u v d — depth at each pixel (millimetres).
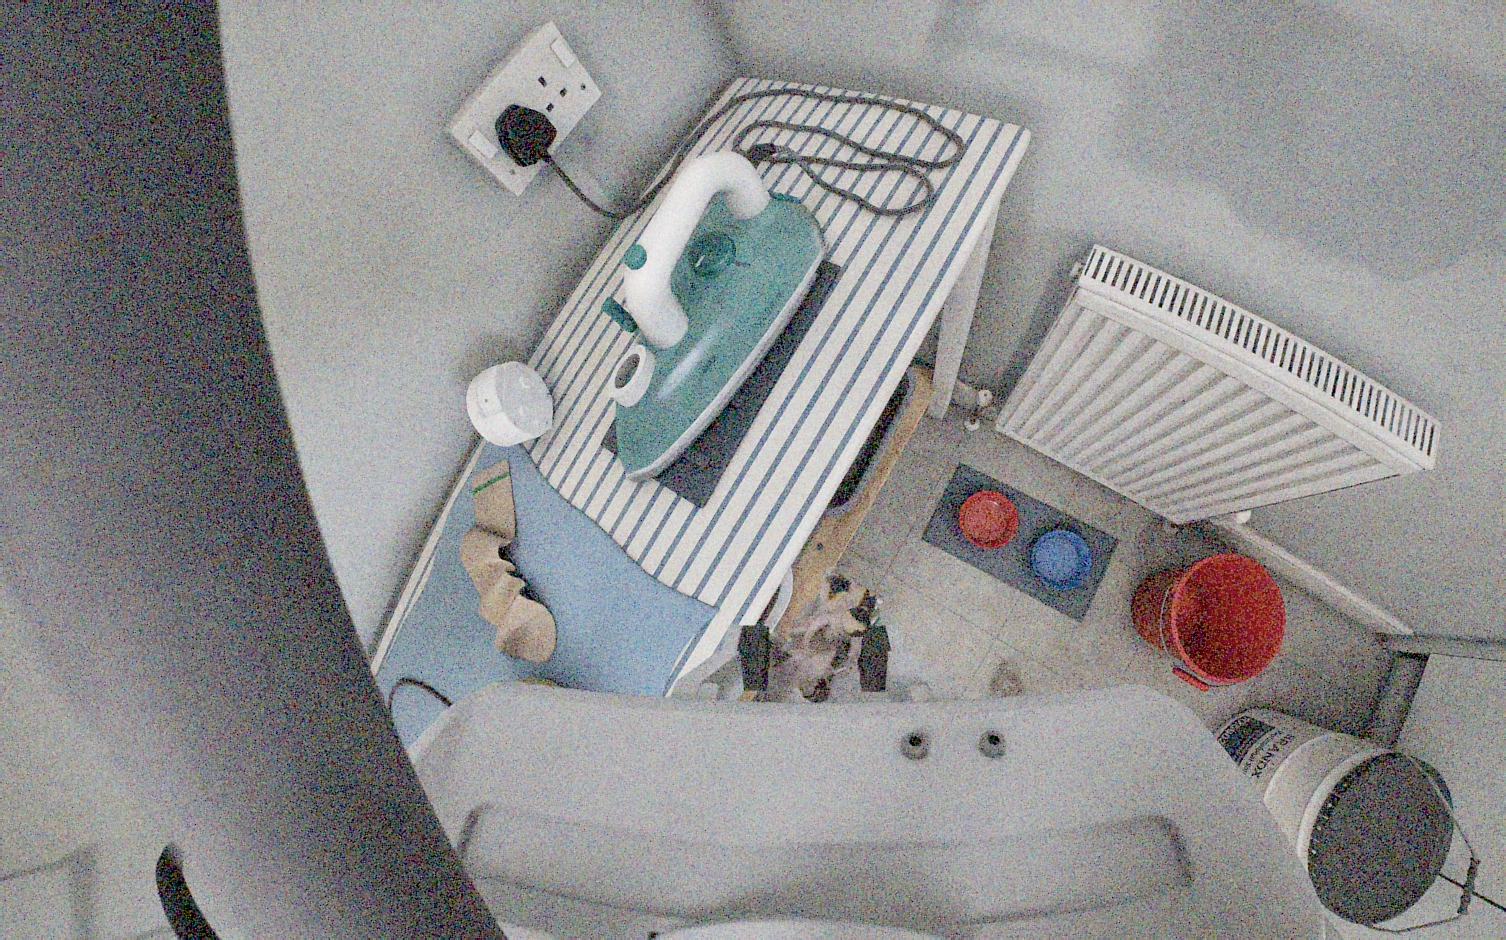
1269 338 397
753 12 454
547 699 107
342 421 375
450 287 412
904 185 416
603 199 511
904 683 130
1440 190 189
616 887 64
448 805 74
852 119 457
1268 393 411
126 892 246
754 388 402
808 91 479
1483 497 324
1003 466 1139
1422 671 612
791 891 64
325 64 230
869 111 454
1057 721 92
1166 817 64
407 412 432
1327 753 540
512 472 471
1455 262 213
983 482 1143
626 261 283
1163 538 977
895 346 379
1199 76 268
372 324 362
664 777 86
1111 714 90
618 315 323
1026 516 1091
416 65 281
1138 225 441
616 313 320
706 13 469
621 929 54
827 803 79
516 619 401
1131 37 277
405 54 270
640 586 393
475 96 325
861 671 143
